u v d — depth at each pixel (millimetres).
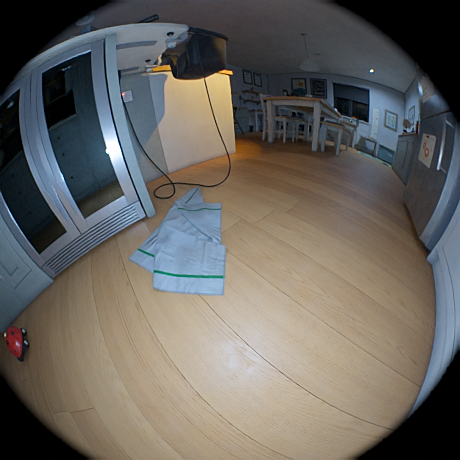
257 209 598
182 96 797
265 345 245
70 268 437
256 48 1397
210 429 110
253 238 478
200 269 406
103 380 162
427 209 231
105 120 308
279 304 309
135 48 213
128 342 254
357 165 1210
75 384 117
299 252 414
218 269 402
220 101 1001
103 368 187
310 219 522
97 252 499
